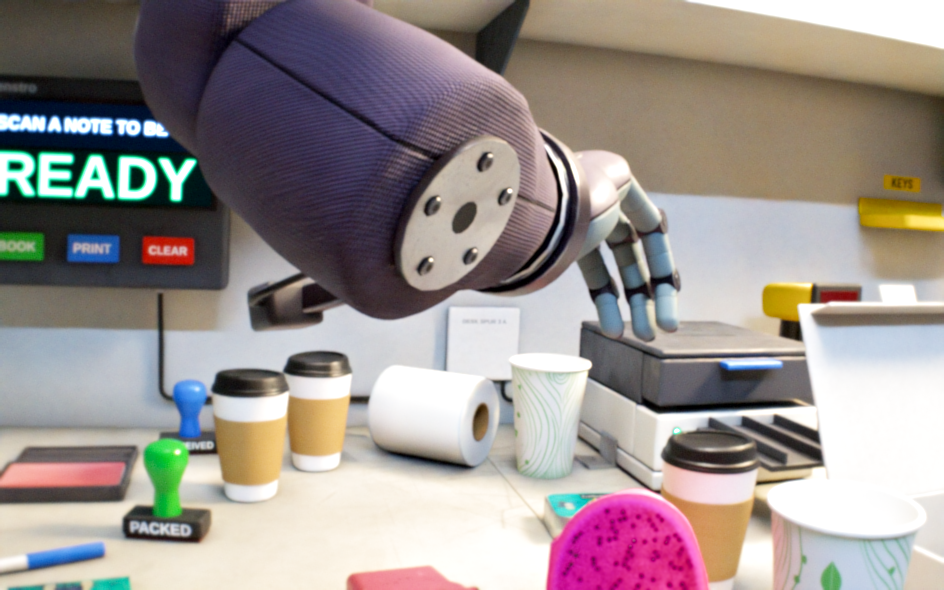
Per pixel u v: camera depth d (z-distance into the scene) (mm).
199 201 797
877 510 423
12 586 456
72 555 509
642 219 430
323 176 194
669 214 1030
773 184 1074
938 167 1160
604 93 994
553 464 772
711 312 1056
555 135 979
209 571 524
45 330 819
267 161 203
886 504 420
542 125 973
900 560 370
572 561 414
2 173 737
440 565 564
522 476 778
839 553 368
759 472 769
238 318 881
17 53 794
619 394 821
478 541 612
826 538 370
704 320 1054
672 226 1032
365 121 192
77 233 764
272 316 302
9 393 811
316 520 633
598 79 991
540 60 968
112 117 766
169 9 219
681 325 915
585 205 297
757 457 524
